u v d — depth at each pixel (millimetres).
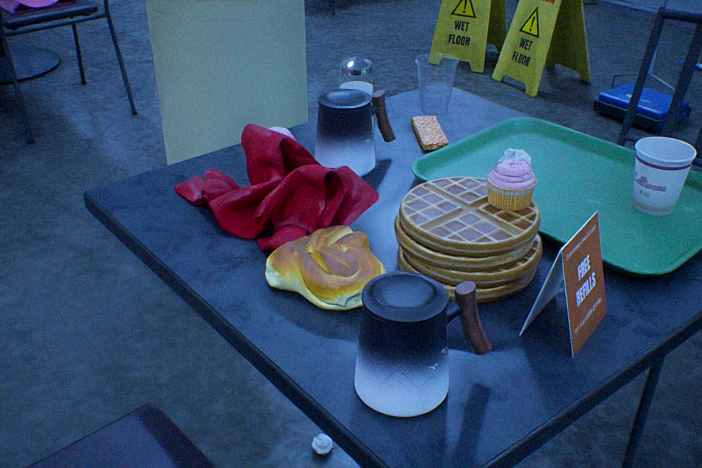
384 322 719
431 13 4728
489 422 762
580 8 3470
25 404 1838
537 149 1294
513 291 937
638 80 1730
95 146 3087
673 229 1069
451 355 849
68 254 2403
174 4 2004
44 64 3878
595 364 835
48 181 2827
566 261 807
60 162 2963
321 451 1684
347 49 4133
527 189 958
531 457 1692
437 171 1226
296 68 2193
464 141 1282
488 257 916
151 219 1107
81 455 1096
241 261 1012
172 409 1822
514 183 954
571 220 1092
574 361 839
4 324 2102
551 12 3421
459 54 3838
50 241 2470
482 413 772
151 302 2187
